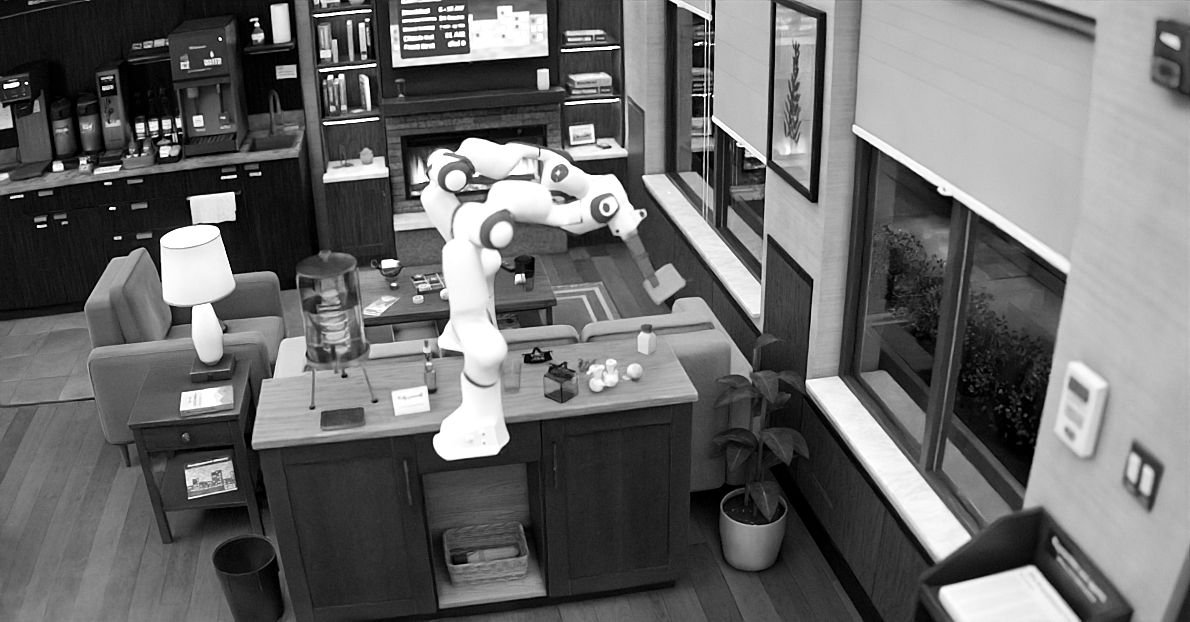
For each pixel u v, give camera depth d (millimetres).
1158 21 1690
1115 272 2007
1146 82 1819
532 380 3416
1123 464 2020
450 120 6377
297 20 6219
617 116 6706
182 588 3700
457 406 3268
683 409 3346
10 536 3929
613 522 3487
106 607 3564
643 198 6306
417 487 3275
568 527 3460
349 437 3139
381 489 3262
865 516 3440
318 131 6535
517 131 6468
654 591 3709
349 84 6439
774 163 3973
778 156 3939
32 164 5897
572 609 3629
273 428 3153
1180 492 1820
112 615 3525
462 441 2998
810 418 3890
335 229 6453
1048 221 2374
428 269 5446
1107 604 2060
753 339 4487
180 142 5935
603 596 3680
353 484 3235
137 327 4332
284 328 5083
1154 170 1836
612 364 3329
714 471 4007
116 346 4265
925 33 2874
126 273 4380
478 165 3350
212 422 3780
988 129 2601
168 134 6105
